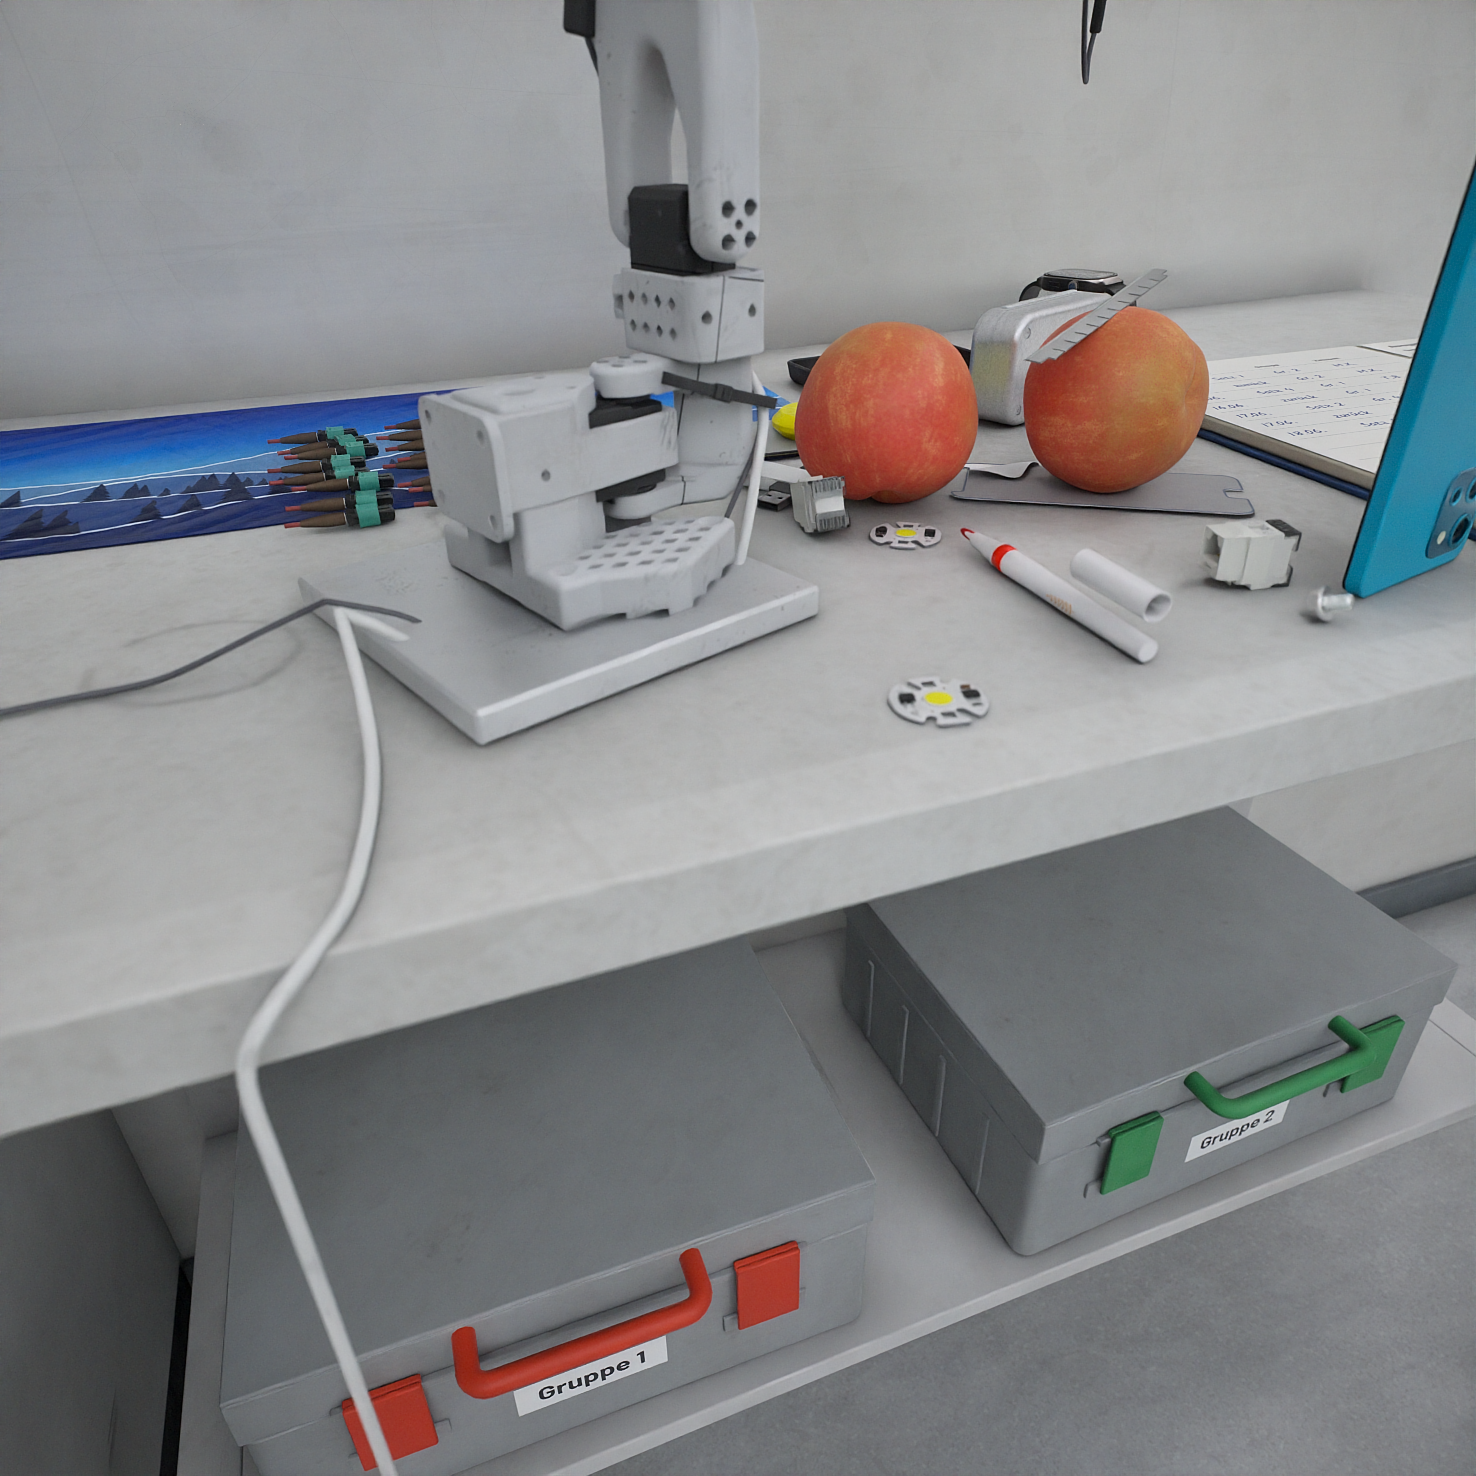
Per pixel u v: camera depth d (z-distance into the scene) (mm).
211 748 327
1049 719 332
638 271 384
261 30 630
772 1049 789
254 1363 602
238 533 491
